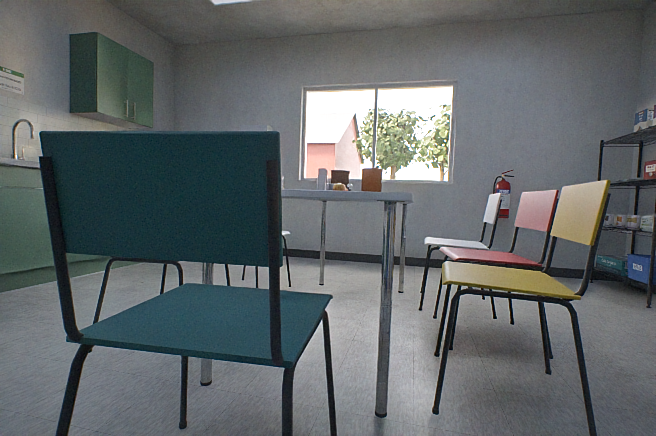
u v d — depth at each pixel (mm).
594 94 3493
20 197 2357
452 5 3431
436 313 2151
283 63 4242
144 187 537
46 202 560
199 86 4522
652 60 3215
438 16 3640
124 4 3627
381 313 1125
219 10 3679
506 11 3501
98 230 568
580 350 1050
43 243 2518
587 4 3330
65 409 626
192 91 4549
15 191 2325
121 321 702
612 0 3252
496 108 3709
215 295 890
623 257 3186
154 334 646
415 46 3875
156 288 2618
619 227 3087
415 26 3862
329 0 3423
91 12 3415
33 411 1102
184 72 4565
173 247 551
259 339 639
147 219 548
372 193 1061
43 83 3012
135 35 3951
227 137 498
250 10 3657
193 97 4549
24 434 996
